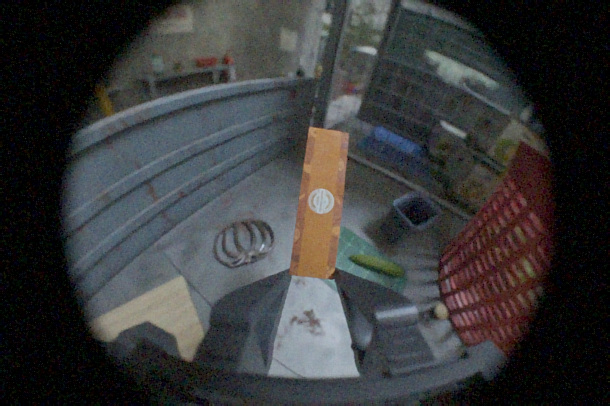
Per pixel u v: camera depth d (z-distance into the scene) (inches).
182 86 60.25
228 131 19.29
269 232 21.32
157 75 44.01
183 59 53.04
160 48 42.68
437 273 20.88
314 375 12.08
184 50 50.82
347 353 13.63
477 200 30.45
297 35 94.89
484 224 14.43
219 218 21.40
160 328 11.33
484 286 12.46
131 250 14.48
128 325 10.69
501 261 10.99
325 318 15.62
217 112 16.68
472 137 31.67
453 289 16.63
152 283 14.31
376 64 49.65
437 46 41.10
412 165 42.01
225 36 60.70
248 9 58.70
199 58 57.16
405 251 22.68
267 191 26.21
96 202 9.55
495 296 11.01
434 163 46.89
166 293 13.71
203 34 52.32
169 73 46.50
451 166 38.36
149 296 13.02
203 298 14.79
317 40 113.38
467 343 13.85
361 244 22.19
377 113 61.89
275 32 80.59
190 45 51.37
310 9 86.29
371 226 24.83
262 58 86.55
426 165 44.04
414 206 25.03
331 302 16.78
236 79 81.91
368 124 59.12
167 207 16.94
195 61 53.50
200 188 20.16
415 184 35.66
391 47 49.50
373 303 2.60
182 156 15.64
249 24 65.26
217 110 16.54
